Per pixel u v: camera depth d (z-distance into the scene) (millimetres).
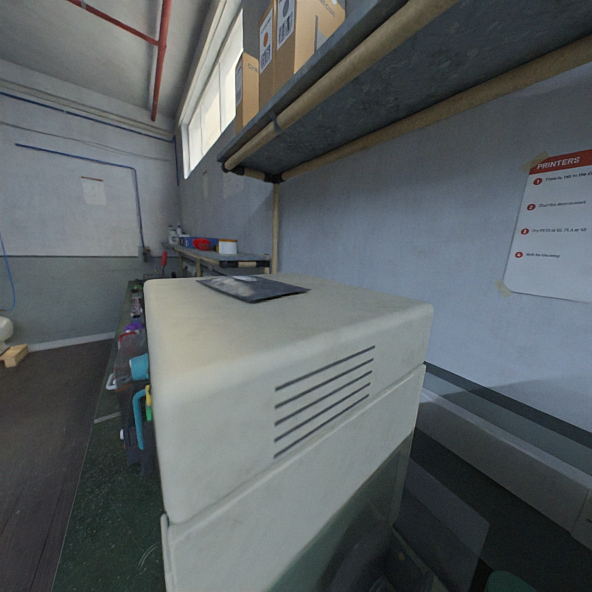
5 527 1064
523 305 386
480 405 451
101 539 441
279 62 466
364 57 294
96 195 2726
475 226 432
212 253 1032
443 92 390
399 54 318
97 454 612
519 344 395
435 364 516
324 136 566
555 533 379
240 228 1427
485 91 351
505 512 433
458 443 461
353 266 690
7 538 1026
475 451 438
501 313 411
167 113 2874
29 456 1406
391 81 370
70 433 1582
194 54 1938
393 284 585
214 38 1524
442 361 503
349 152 585
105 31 1763
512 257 391
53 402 1864
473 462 442
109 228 2860
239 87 639
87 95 2478
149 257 3186
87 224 2727
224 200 1634
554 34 279
